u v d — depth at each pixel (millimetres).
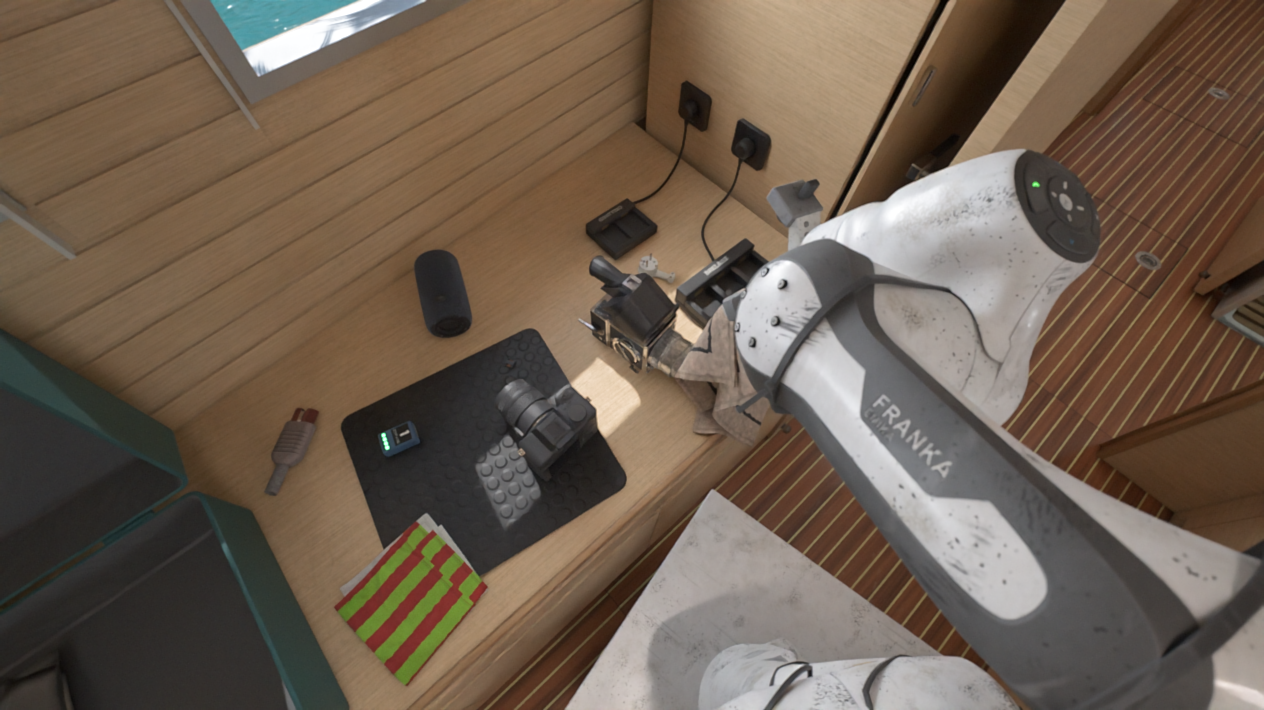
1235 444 1385
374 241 928
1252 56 2879
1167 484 1588
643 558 1536
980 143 708
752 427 851
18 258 586
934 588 192
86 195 593
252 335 862
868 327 244
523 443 775
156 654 698
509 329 971
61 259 616
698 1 944
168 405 827
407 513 798
